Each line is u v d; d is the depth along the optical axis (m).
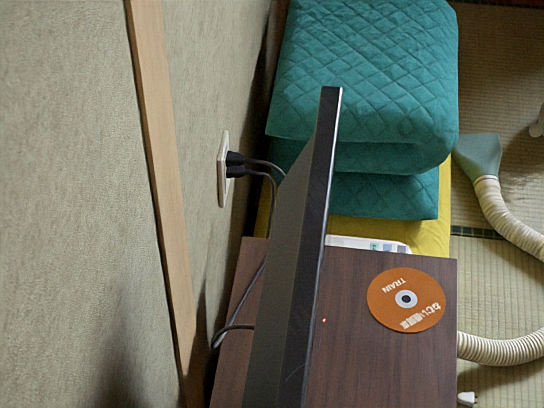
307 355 0.820
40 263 0.694
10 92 0.600
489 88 2.450
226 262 1.783
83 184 0.784
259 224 1.961
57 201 0.719
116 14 0.832
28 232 0.661
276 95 1.814
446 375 1.360
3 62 0.584
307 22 1.934
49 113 0.680
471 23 2.619
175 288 1.232
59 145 0.710
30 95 0.637
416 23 1.928
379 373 1.361
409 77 1.824
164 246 1.133
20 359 0.671
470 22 2.621
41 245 0.692
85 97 0.764
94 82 0.785
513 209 2.188
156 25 0.966
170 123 1.089
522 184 2.237
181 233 1.235
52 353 0.746
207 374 1.676
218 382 1.350
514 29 2.603
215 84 1.430
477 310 2.007
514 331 1.974
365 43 1.888
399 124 1.768
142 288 1.057
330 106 1.018
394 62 1.851
